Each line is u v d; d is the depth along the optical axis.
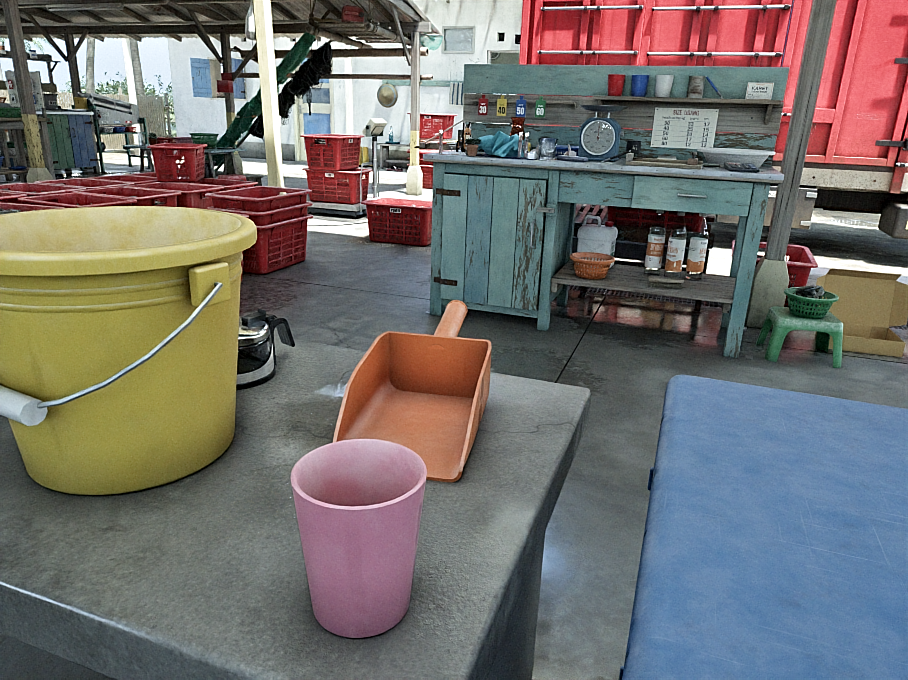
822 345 3.105
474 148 3.110
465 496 0.526
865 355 3.059
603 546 1.627
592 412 2.365
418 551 0.458
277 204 4.098
